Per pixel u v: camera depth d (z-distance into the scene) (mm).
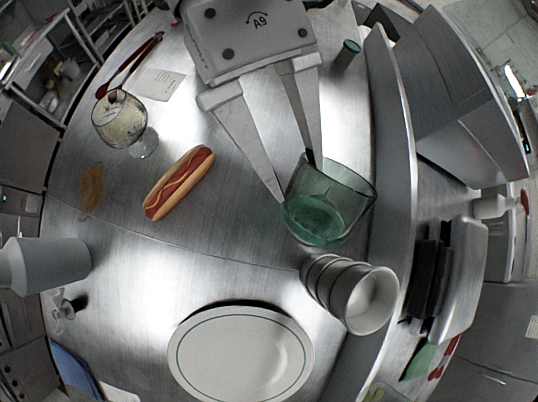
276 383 247
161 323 248
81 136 271
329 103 364
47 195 235
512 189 652
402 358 295
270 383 247
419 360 287
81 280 228
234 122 118
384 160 328
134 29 333
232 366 246
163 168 292
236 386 237
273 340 266
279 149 328
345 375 235
